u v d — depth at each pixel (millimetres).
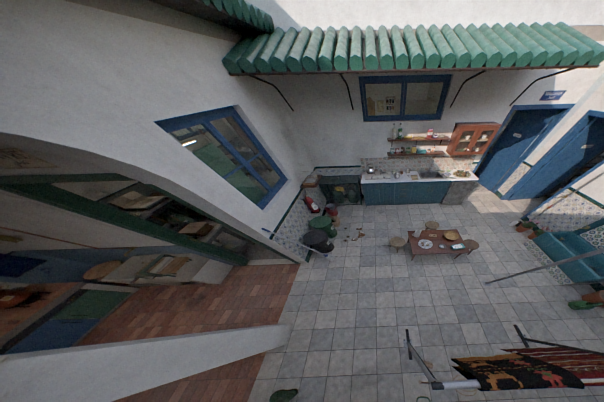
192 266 2129
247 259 2780
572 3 1621
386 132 2723
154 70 959
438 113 2545
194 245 2011
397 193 3512
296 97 2241
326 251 2834
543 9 1648
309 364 1783
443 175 3305
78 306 1960
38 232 1534
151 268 1890
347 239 3150
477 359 1107
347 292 2374
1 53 565
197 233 2187
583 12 1674
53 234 1578
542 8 1642
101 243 1795
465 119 2580
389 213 3727
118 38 830
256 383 1679
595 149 2836
